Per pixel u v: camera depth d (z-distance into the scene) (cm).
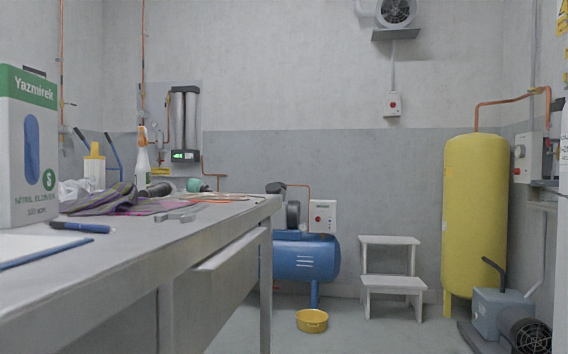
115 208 69.7
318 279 240.1
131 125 306.7
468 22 253.6
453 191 228.4
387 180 267.7
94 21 298.8
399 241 245.9
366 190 270.8
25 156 51.2
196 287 50.8
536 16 200.8
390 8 253.8
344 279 276.1
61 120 258.5
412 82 262.1
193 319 49.8
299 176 280.2
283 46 279.4
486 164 216.1
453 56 256.3
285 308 253.1
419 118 262.0
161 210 68.0
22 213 50.6
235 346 197.5
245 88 286.3
